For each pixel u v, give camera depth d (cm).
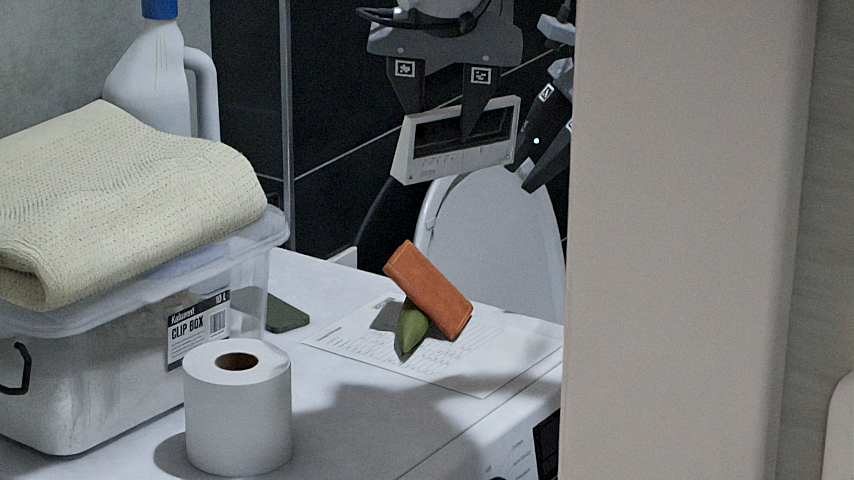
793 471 64.0
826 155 59.5
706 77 58.8
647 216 61.5
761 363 61.4
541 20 236.9
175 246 217.1
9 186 221.5
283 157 266.8
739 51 58.0
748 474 63.1
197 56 245.1
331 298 254.4
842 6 57.5
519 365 239.3
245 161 228.0
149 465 218.7
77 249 208.0
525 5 304.5
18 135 230.3
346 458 220.5
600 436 65.4
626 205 61.7
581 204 62.5
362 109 277.2
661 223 61.3
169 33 241.3
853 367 61.6
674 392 63.3
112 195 214.8
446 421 227.8
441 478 217.9
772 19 57.1
